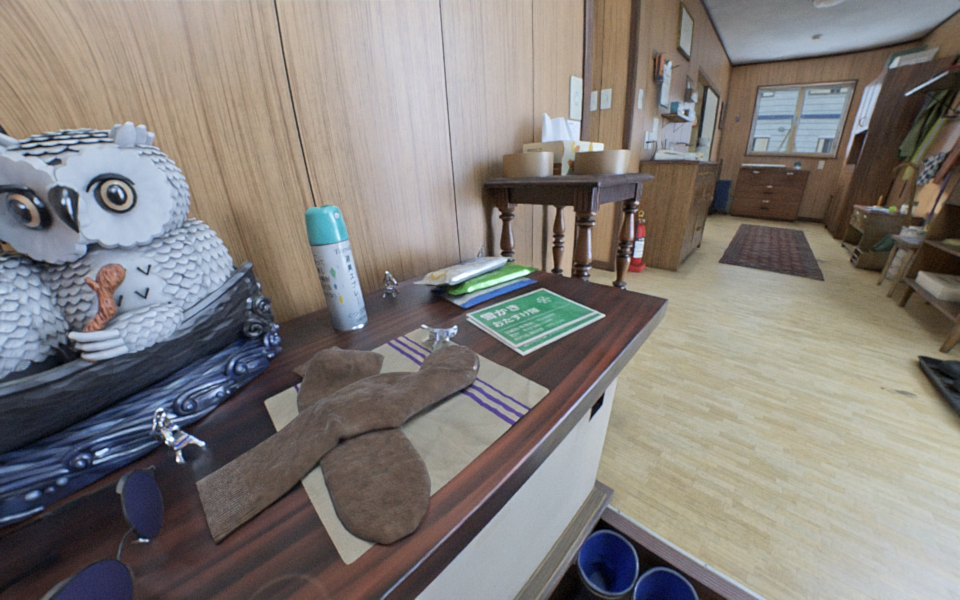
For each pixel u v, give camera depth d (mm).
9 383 167
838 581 502
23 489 177
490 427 264
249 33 347
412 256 655
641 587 590
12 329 178
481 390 307
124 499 156
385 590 155
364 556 172
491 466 228
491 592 432
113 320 214
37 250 189
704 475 777
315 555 172
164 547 169
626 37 1713
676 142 2806
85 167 186
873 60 3103
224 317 312
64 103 249
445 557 187
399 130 551
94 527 177
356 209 538
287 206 455
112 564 132
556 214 950
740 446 845
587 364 340
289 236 470
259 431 270
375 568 166
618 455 868
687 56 2409
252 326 350
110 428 223
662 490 754
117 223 212
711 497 718
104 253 216
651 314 440
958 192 1244
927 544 532
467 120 654
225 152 376
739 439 868
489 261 579
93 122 269
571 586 741
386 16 465
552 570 583
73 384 195
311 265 509
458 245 745
